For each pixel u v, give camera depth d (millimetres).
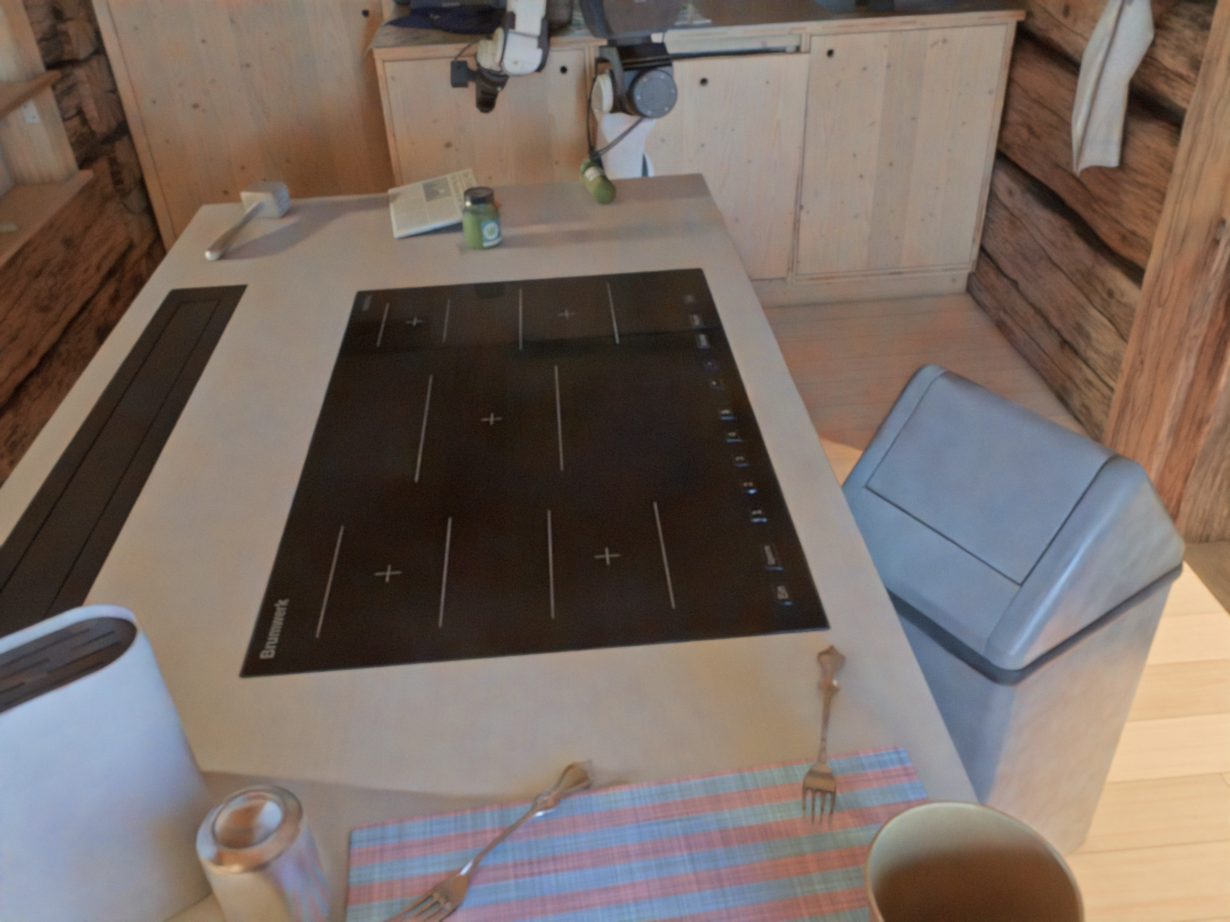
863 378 3113
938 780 793
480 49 2729
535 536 1061
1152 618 1456
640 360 1359
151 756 656
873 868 607
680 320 1450
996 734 1339
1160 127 2441
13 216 2868
